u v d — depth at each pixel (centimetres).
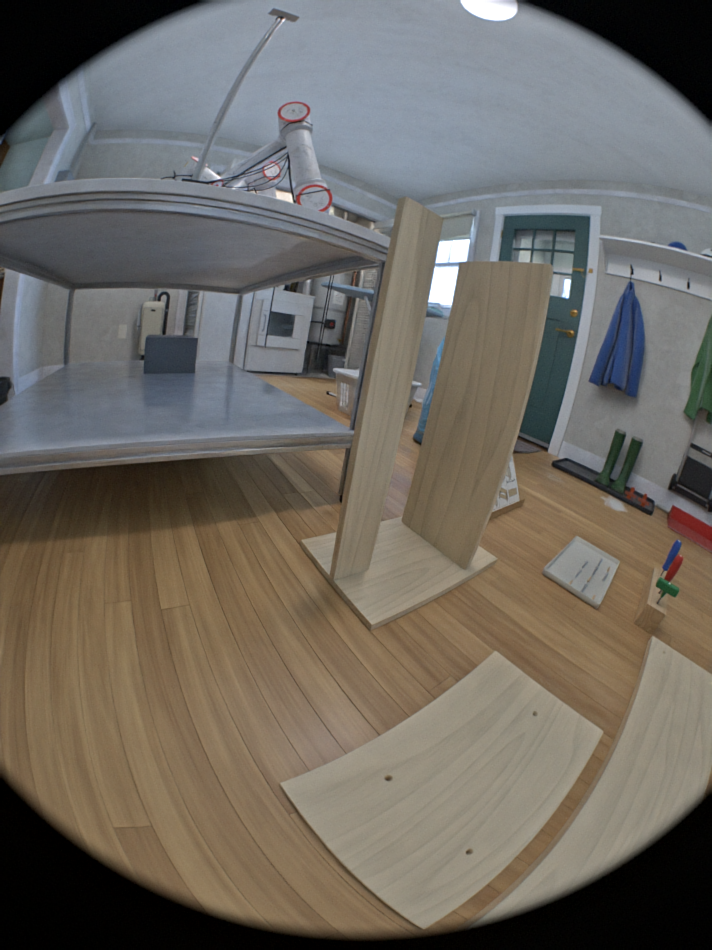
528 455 199.3
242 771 23.5
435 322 304.0
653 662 39.0
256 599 54.0
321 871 11.7
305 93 117.1
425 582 65.1
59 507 57.6
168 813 13.8
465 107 114.1
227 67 74.0
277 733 30.5
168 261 94.9
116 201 32.2
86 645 31.0
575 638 52.1
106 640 33.9
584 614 59.5
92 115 65.9
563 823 14.5
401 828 17.9
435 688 41.5
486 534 92.2
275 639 46.4
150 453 57.4
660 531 112.5
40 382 84.7
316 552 68.9
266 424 79.4
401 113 137.1
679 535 110.5
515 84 74.2
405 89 107.1
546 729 30.9
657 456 151.5
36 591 33.8
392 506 99.9
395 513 96.0
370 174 248.9
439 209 274.5
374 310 78.2
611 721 30.2
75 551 47.8
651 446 155.0
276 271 117.2
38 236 35.7
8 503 48.6
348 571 62.8
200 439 62.7
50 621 30.6
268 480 100.8
